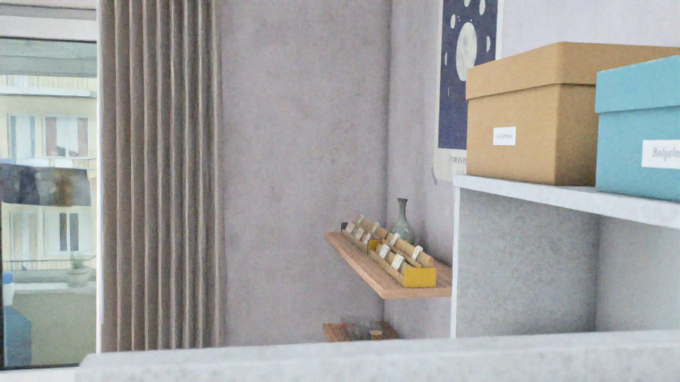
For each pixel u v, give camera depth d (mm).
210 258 2093
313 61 2198
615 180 548
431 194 1769
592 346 248
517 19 1245
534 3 1176
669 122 479
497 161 782
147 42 1932
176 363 219
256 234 2209
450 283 1412
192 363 220
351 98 2233
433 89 1756
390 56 2232
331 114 2225
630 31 895
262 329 2240
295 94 2196
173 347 2006
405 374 233
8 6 2084
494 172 791
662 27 830
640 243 839
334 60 2211
